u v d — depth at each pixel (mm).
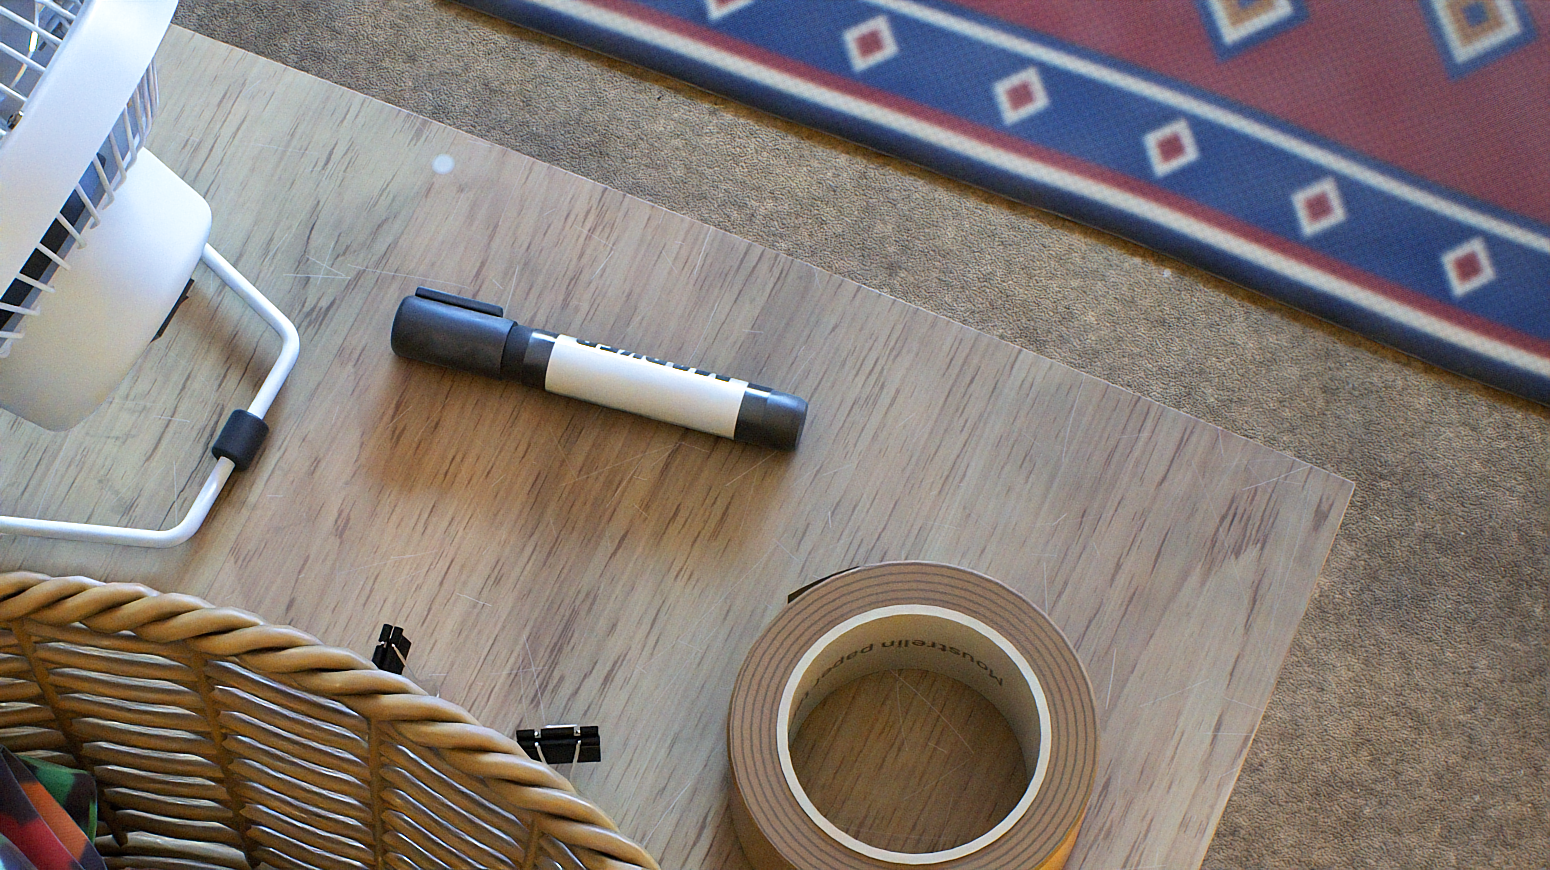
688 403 1000
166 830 958
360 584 1007
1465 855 1681
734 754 926
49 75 855
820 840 915
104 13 872
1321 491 993
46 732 919
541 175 1052
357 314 1040
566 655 994
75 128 856
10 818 884
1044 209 1828
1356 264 1799
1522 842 1680
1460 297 1787
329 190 1056
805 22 1879
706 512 1006
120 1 879
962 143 1843
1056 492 1000
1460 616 1727
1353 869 1683
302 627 1003
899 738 976
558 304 1035
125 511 1022
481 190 1052
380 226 1050
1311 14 1858
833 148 1855
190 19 1919
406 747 847
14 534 1022
